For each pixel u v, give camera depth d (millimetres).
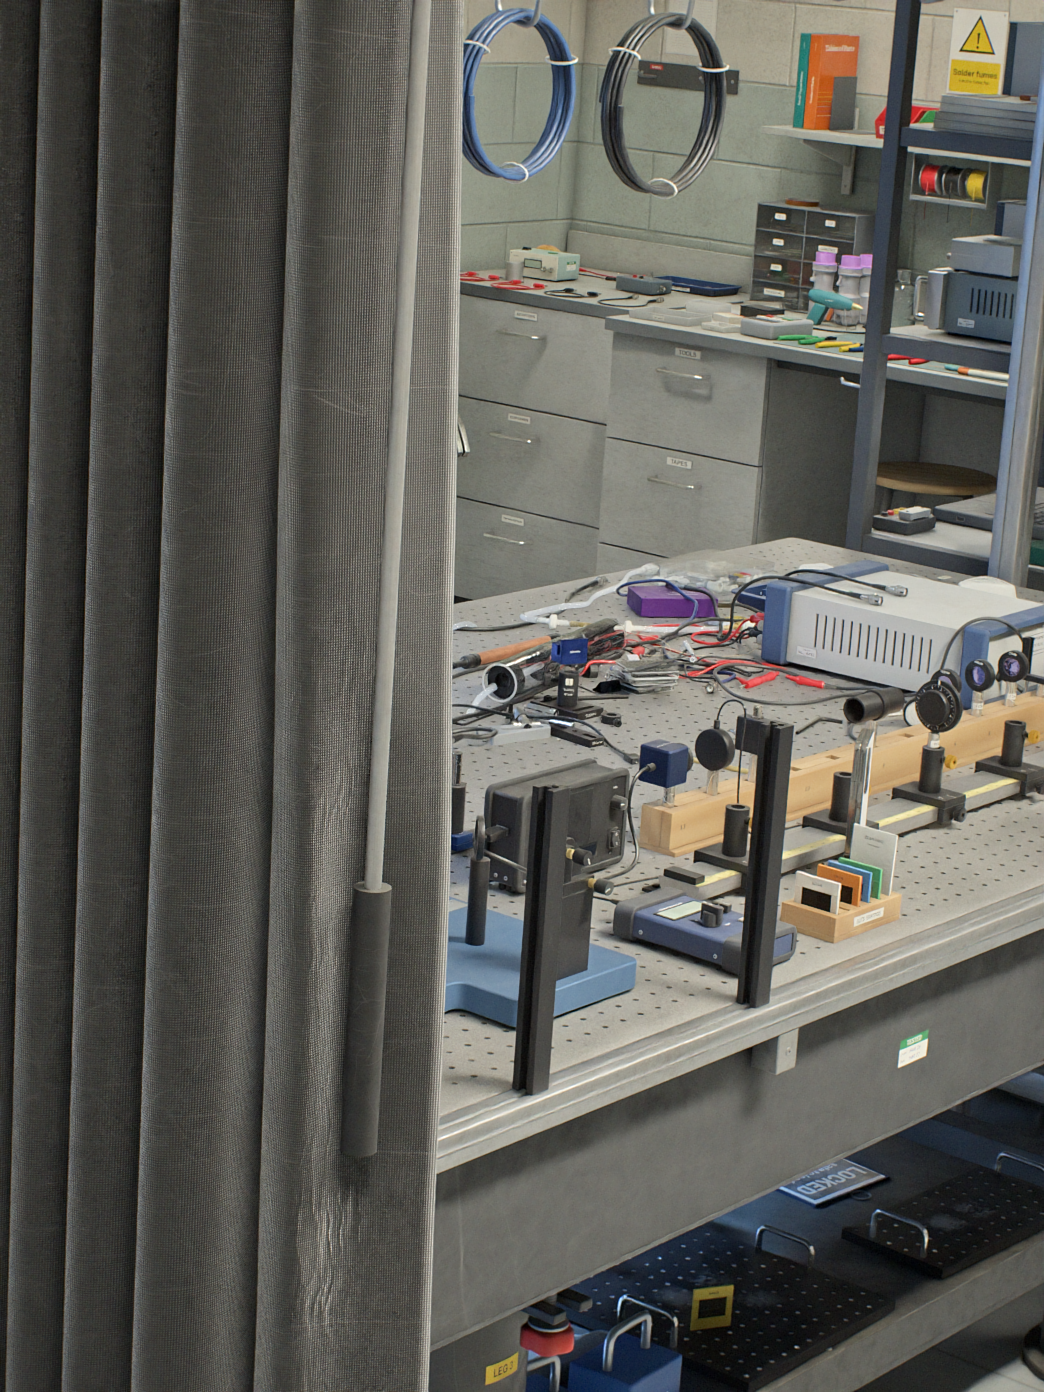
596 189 8193
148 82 1711
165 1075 1813
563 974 2727
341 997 1793
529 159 2774
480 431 7802
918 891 3140
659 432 7277
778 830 2740
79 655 1827
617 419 7351
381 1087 1808
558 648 3713
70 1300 1893
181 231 1693
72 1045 1858
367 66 1636
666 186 2927
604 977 2754
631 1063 2626
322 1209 1810
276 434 1751
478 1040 2653
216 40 1666
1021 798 3500
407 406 1689
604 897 3055
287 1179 1797
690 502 7250
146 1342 1856
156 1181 1829
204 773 1770
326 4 1619
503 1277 2603
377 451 1702
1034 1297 4340
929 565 4864
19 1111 1897
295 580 1704
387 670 1724
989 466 7510
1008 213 4961
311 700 1720
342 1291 1828
